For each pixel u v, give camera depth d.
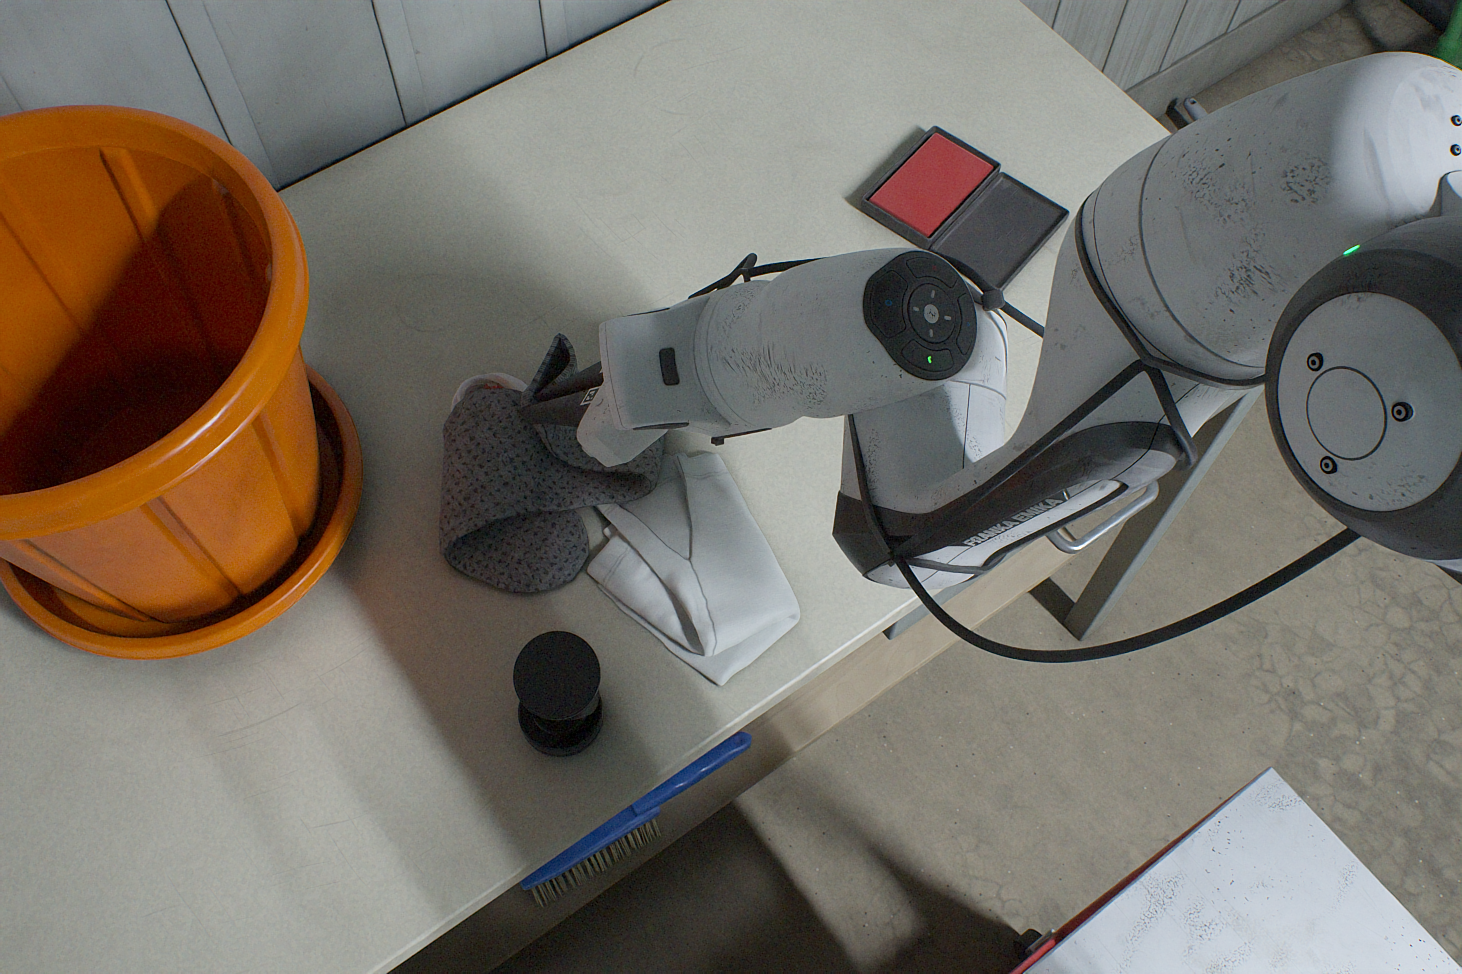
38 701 0.925
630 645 0.950
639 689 0.935
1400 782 1.669
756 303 0.737
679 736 0.919
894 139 1.179
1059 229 1.134
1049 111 1.198
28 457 0.958
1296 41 2.277
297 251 0.790
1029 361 1.070
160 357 1.002
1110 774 1.668
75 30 0.944
